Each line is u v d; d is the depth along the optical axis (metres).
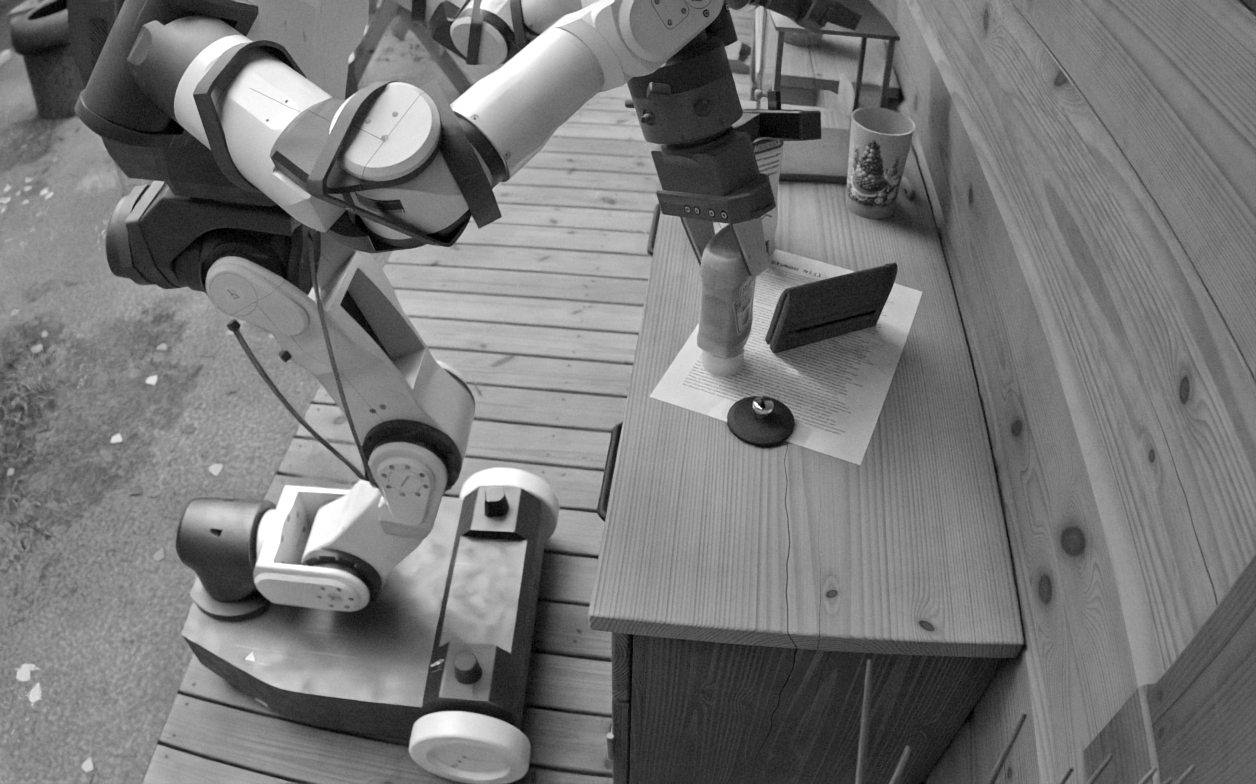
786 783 0.917
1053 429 0.675
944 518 0.770
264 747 1.512
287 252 1.059
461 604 1.543
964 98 1.035
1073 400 0.645
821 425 0.856
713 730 0.845
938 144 1.130
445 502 1.741
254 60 0.629
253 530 1.460
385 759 1.513
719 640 0.706
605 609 0.707
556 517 1.795
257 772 1.492
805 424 0.857
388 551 1.417
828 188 1.183
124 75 0.646
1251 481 0.373
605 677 1.653
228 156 0.631
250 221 0.991
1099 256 0.598
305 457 2.058
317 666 1.463
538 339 2.367
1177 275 0.483
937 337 0.954
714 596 0.716
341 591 1.425
